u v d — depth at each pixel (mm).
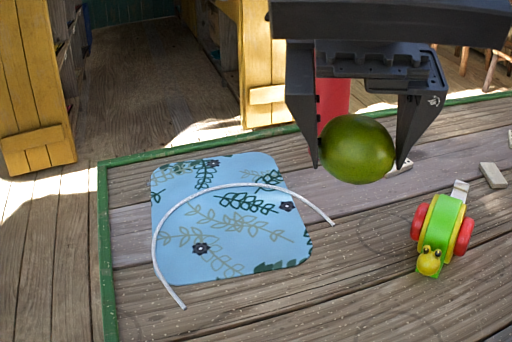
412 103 305
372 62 285
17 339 1165
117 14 4114
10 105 1712
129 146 2132
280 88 2103
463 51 2808
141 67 3075
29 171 1899
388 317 377
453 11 182
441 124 682
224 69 2638
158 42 3576
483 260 427
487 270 414
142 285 416
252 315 386
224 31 2512
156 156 606
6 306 1272
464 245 396
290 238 467
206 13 3181
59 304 1301
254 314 387
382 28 197
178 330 372
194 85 2746
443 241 395
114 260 444
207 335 369
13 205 1740
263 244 460
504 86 2761
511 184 539
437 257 385
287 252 449
